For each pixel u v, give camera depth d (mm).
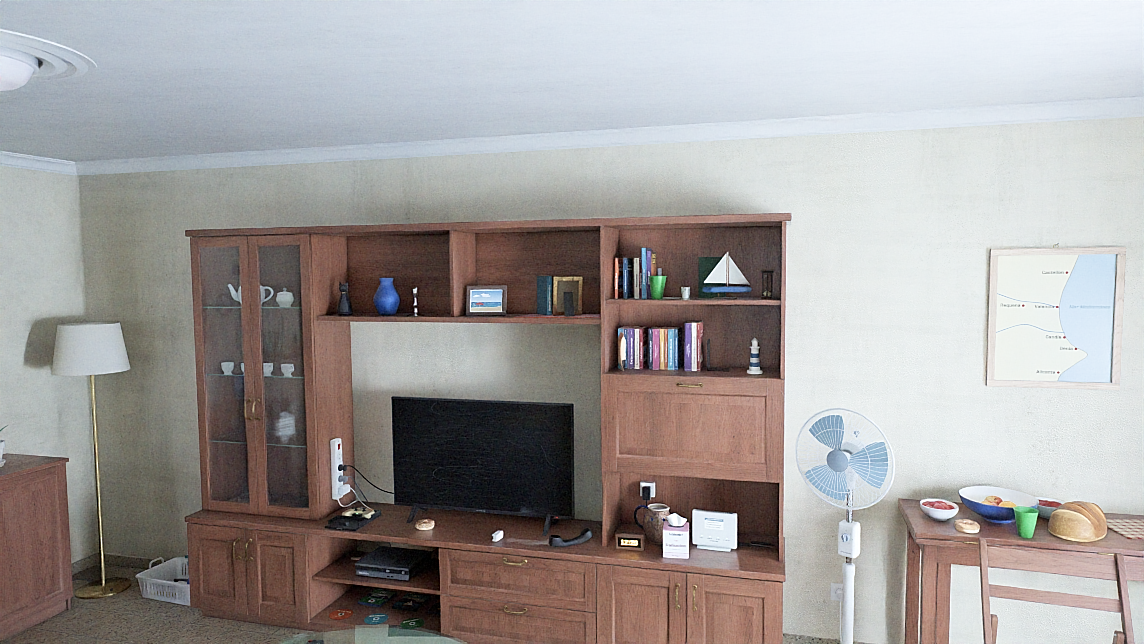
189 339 4441
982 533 2943
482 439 3727
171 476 4549
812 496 3533
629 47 2270
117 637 3783
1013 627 3338
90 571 4624
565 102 3011
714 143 3540
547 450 3637
